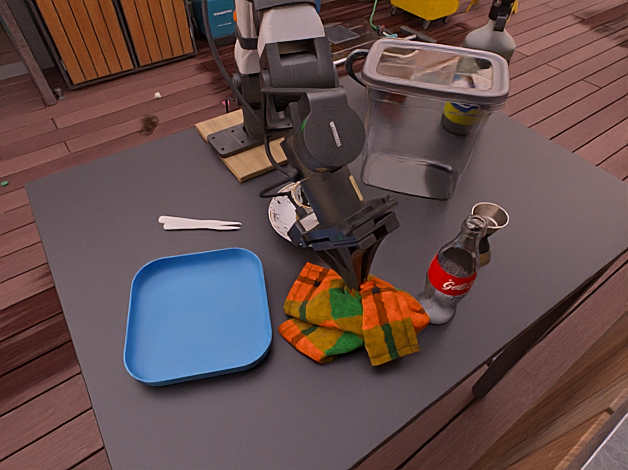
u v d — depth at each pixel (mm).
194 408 448
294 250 599
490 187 697
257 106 708
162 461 413
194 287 552
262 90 399
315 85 416
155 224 631
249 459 415
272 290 552
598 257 597
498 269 580
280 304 538
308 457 417
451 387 468
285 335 502
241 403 452
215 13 2784
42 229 621
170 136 784
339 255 479
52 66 2721
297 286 551
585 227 637
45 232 617
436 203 669
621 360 578
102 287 552
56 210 648
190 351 491
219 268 574
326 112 352
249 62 613
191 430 433
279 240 612
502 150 767
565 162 745
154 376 470
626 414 352
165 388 462
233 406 450
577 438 389
